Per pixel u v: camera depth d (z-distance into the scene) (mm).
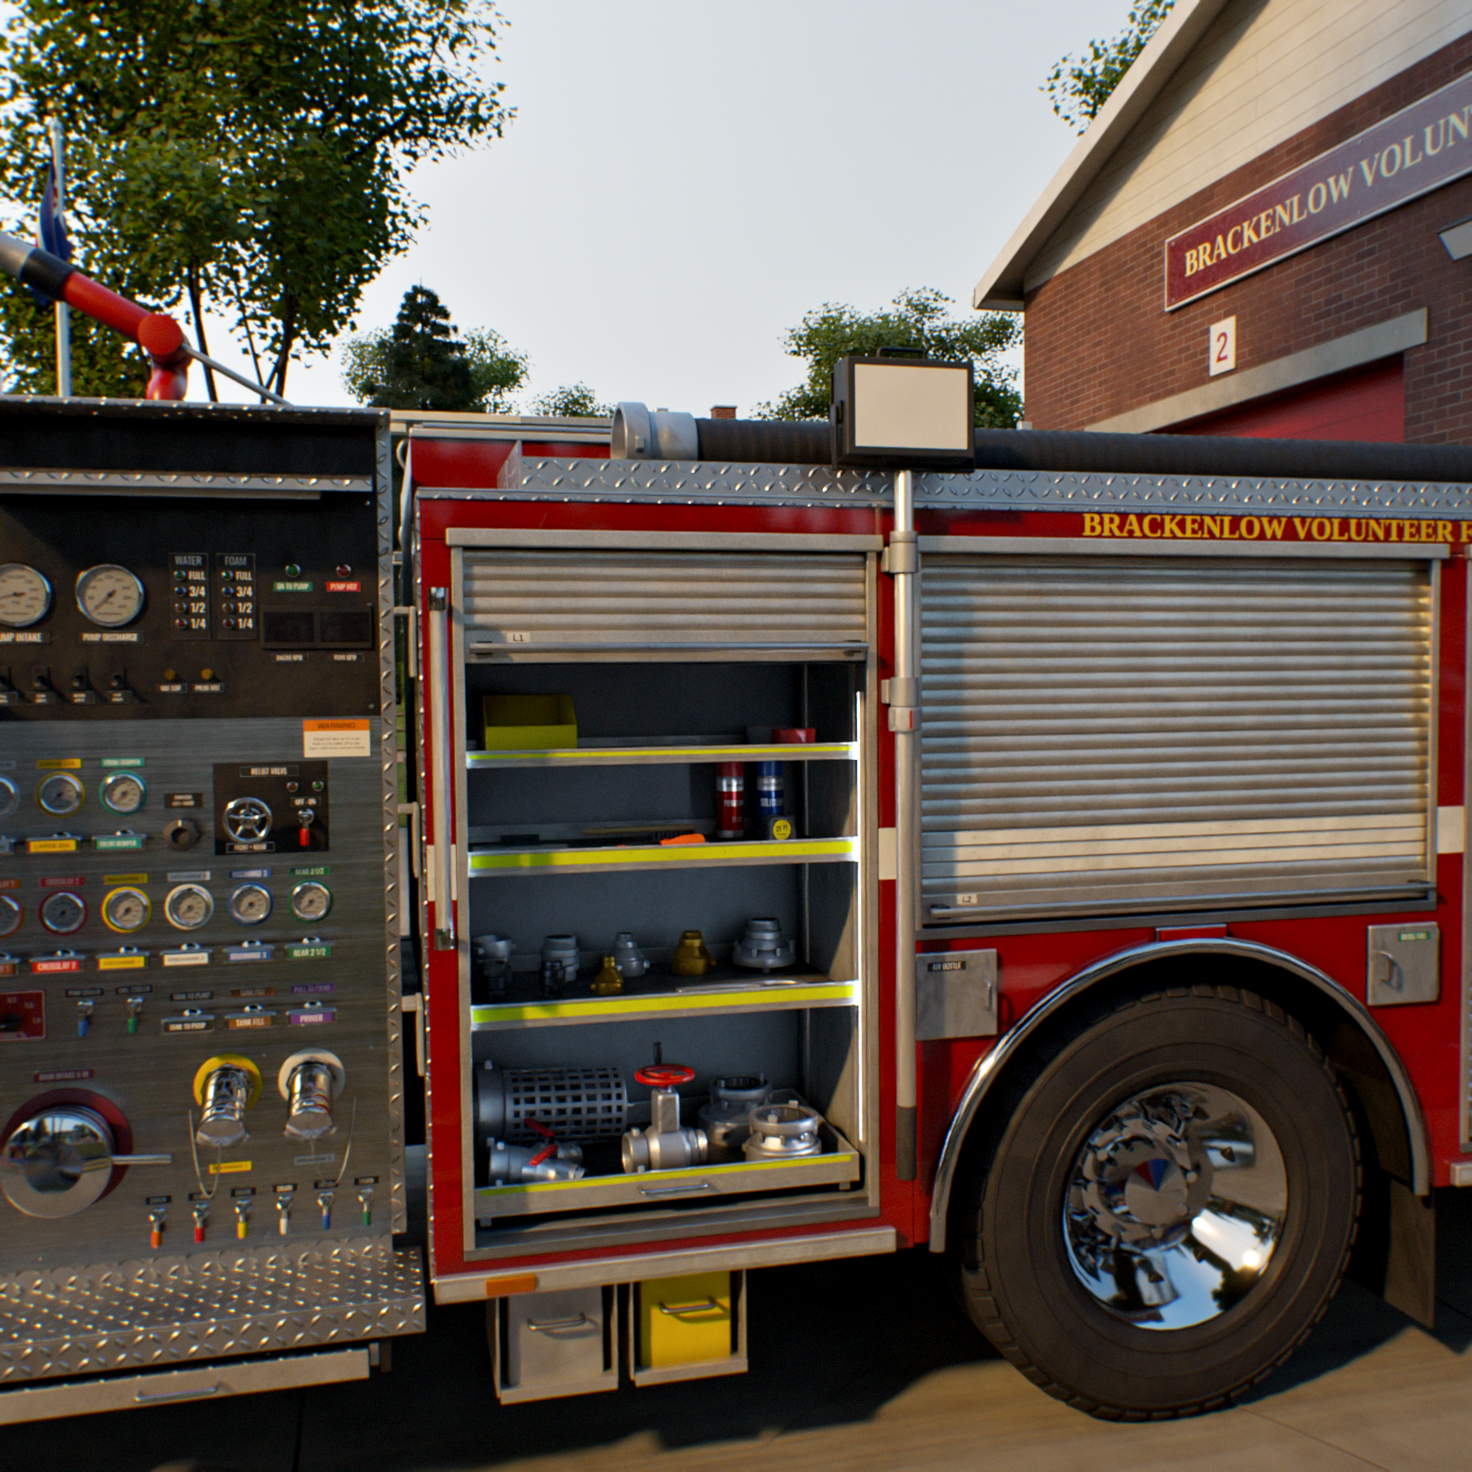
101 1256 2874
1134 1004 3270
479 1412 3432
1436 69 8115
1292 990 3599
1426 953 3401
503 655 2854
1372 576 3377
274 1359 2746
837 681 3298
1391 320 8495
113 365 23848
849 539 2992
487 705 3371
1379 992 3372
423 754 2815
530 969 3472
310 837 2938
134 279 22419
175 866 2878
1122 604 3218
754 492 3003
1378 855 3387
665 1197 3052
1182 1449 3241
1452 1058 3448
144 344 3369
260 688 2905
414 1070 3594
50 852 2752
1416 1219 3524
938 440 2940
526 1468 3188
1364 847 3376
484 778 3440
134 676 2845
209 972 2903
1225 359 10148
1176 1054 3288
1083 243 12154
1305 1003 3579
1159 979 3329
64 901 2829
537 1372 2983
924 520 3055
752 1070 3638
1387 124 8453
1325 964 3349
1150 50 10407
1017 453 3206
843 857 3120
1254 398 9847
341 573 2927
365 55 20870
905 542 2961
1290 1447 3245
